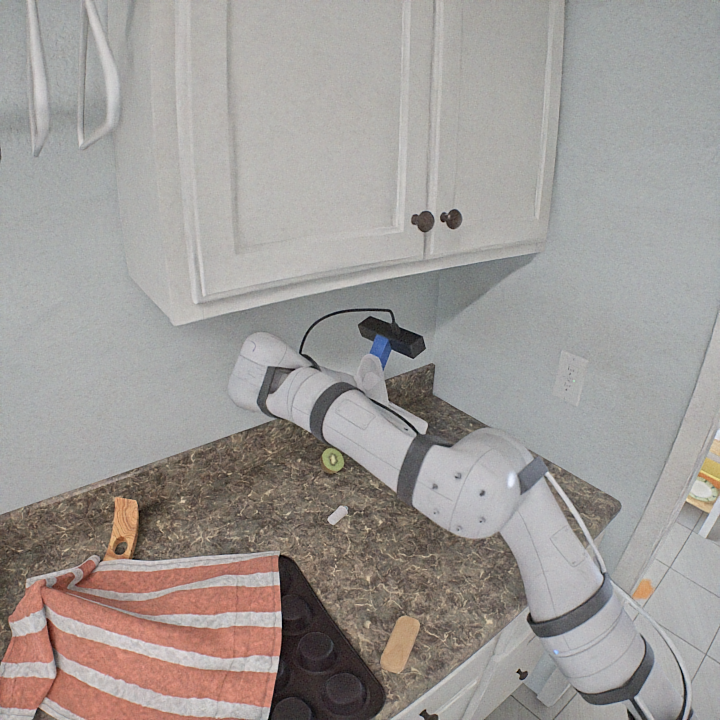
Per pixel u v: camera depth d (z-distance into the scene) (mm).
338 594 730
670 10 554
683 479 778
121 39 476
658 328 773
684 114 612
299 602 680
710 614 1478
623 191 752
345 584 750
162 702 522
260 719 495
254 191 493
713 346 681
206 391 906
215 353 889
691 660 1311
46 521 750
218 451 954
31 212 585
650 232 735
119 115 239
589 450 967
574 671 368
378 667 606
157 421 859
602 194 788
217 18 379
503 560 794
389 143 577
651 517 853
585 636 363
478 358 1174
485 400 1193
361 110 532
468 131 654
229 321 882
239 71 424
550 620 389
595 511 897
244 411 983
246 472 1016
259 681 545
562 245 894
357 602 716
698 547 1820
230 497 939
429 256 698
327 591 735
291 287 588
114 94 228
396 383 1227
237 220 495
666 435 806
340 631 655
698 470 819
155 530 837
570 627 369
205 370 888
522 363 1064
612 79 689
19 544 724
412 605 711
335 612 697
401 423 675
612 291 832
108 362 756
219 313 539
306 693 563
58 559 737
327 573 771
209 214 465
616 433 901
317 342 1037
